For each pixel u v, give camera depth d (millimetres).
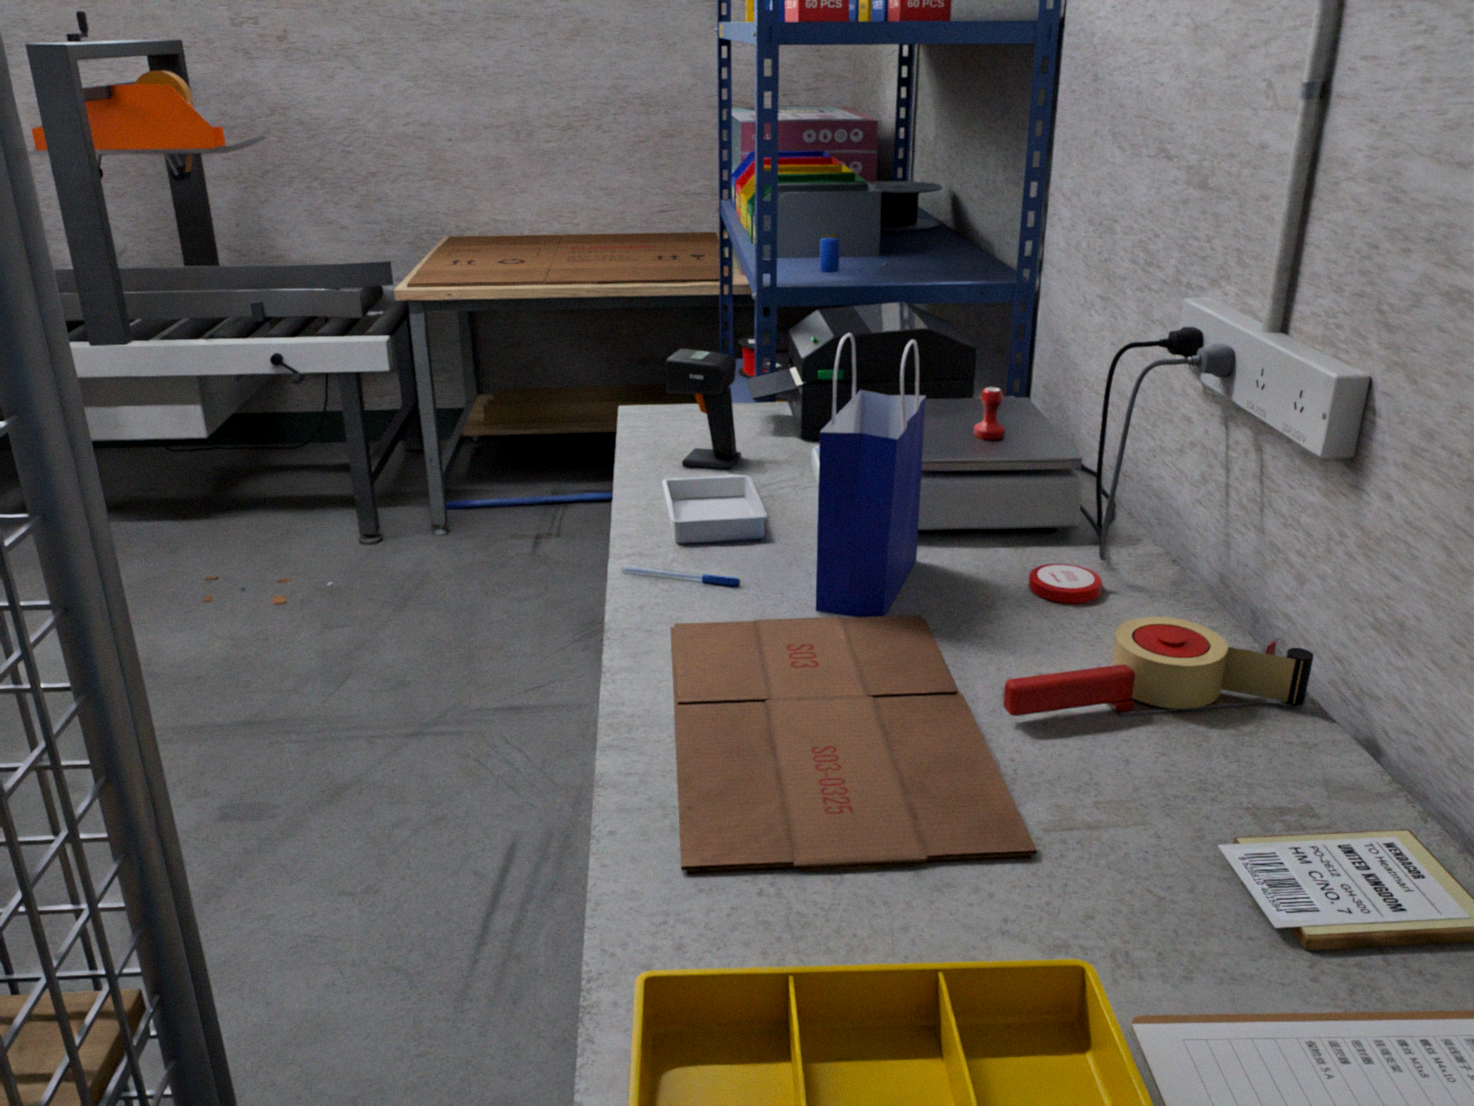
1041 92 2178
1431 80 1097
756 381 2107
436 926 2108
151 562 3543
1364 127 1201
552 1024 1900
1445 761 1107
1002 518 1628
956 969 827
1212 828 1051
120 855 680
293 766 2565
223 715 2756
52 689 681
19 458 593
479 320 4412
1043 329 2208
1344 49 1232
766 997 832
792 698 1240
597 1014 857
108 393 3488
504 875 2233
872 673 1286
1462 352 1066
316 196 4210
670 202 4296
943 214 2932
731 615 1433
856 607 1420
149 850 688
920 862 1005
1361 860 988
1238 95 1455
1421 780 1143
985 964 829
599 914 953
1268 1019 846
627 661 1331
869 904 963
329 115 4113
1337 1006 861
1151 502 1749
